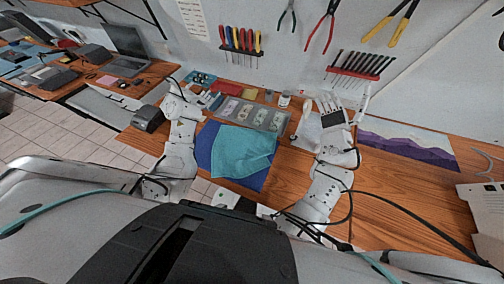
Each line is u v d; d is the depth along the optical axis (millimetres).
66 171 138
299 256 85
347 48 533
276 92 866
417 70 510
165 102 418
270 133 678
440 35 416
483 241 420
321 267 80
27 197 98
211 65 891
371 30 447
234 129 710
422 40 439
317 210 329
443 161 599
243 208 566
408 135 674
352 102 696
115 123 1313
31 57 1159
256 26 588
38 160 133
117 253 70
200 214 107
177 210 106
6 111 1858
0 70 1057
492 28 370
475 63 438
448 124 639
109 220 88
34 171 128
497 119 548
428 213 494
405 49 472
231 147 652
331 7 444
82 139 1586
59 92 902
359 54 517
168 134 703
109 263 66
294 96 843
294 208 371
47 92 905
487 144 641
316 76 682
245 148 648
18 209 87
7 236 74
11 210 86
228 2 551
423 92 565
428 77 515
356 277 77
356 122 382
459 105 556
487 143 644
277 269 72
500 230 401
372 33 446
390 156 616
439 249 439
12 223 78
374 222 482
